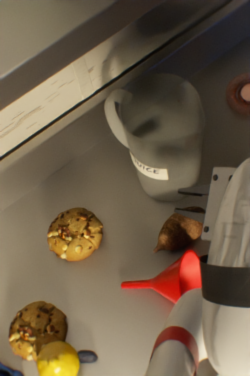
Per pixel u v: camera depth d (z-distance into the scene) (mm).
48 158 1120
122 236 1090
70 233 1070
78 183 1150
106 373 988
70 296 1054
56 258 1088
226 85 1202
